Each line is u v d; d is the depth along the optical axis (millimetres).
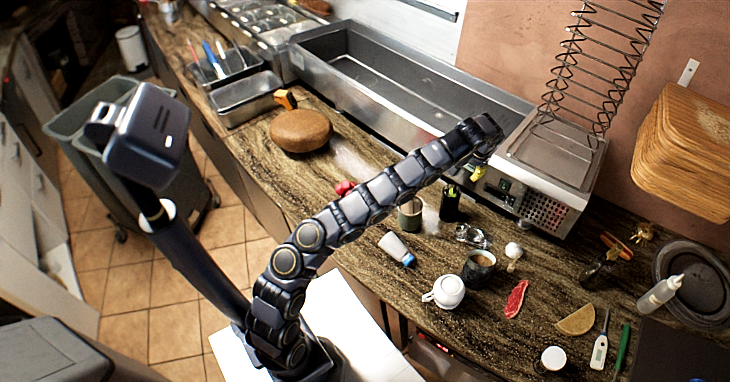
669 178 728
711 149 655
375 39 1479
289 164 998
